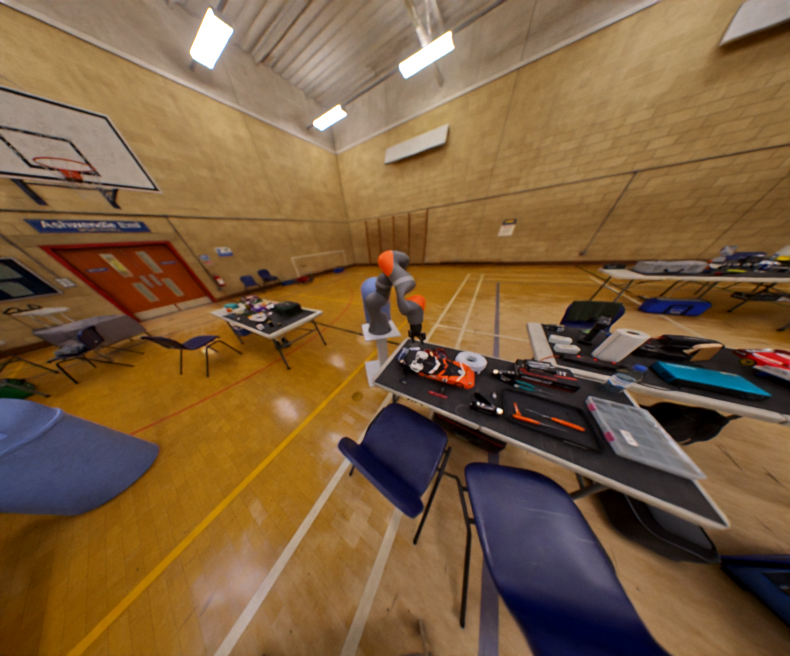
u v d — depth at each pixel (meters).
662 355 0.952
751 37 3.100
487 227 6.547
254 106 5.091
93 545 0.946
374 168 7.307
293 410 1.619
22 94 2.053
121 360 2.743
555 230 5.699
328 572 0.802
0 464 0.802
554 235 5.778
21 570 0.888
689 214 4.365
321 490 1.073
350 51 4.895
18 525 1.049
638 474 0.549
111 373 2.438
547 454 0.621
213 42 3.458
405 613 0.699
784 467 0.985
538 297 3.591
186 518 1.011
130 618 0.742
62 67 2.960
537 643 0.369
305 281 6.895
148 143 3.825
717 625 0.629
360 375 1.963
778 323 2.148
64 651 0.690
